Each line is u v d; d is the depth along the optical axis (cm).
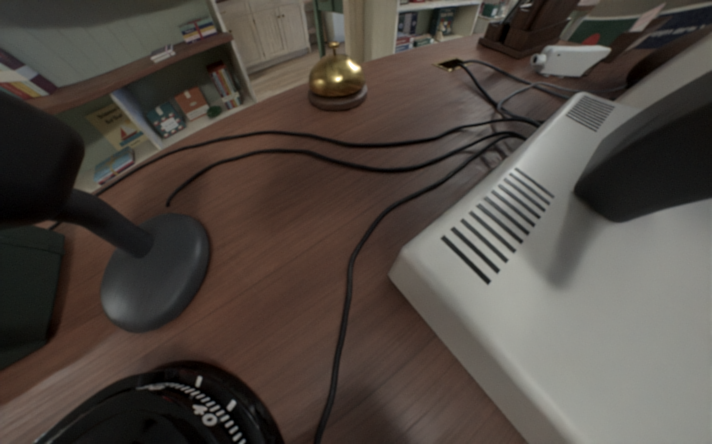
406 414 9.8
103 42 74.4
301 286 14.1
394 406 10.1
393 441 9.1
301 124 24.3
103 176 89.3
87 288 14.5
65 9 65.8
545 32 34.2
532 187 10.7
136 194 20.3
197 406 8.2
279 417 10.0
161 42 86.8
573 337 6.5
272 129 24.2
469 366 9.4
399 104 25.6
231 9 189.7
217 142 23.8
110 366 11.3
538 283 7.9
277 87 223.9
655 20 33.9
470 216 10.0
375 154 20.7
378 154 20.7
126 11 72.7
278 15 220.4
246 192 19.1
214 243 16.4
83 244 17.1
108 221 10.8
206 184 20.1
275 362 11.7
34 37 66.4
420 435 9.1
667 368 5.9
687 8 41.0
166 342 12.3
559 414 5.4
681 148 6.3
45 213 6.3
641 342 6.2
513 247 8.9
